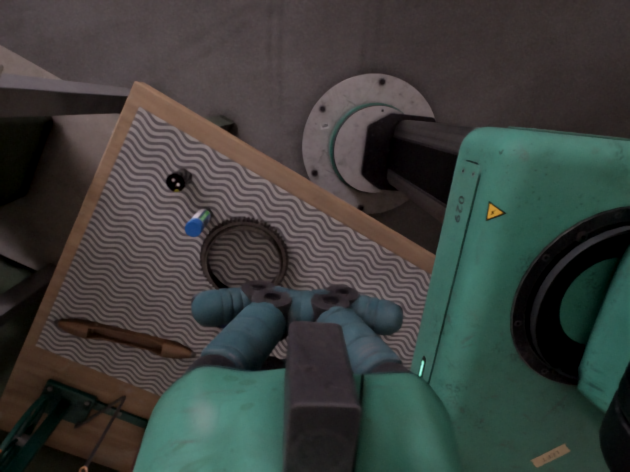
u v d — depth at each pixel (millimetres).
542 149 229
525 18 1268
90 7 1190
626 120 1402
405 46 1277
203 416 98
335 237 708
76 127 1074
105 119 1071
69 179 1121
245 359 129
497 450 309
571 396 293
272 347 148
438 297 303
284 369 112
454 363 283
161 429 101
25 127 948
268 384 105
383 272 738
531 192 236
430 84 1322
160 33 1224
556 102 1366
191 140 635
